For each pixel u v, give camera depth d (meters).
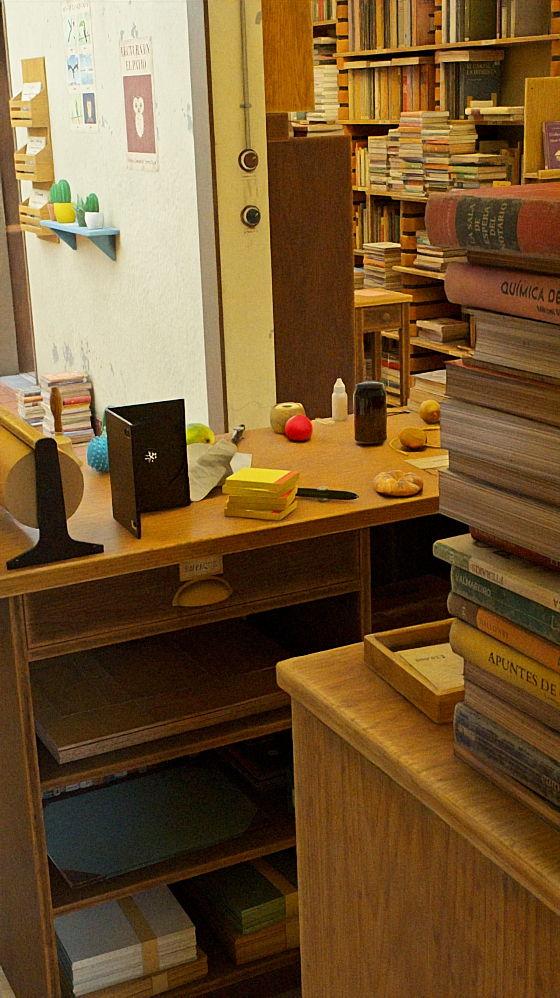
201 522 2.238
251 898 2.481
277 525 2.215
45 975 2.275
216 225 4.797
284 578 2.281
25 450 2.061
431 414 2.817
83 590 2.119
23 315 8.394
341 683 0.966
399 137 6.458
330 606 2.477
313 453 2.639
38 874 2.208
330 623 2.488
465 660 0.823
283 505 2.240
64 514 2.062
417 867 0.872
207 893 2.570
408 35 6.452
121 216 5.845
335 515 2.260
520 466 0.724
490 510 0.757
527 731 0.776
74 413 6.571
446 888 0.842
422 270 6.295
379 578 3.035
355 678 0.973
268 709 2.399
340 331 5.324
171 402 2.276
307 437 2.722
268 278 4.953
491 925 0.799
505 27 5.799
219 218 4.809
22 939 2.406
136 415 2.256
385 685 0.960
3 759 2.301
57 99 6.378
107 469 2.557
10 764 2.256
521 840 0.757
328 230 5.191
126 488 2.178
